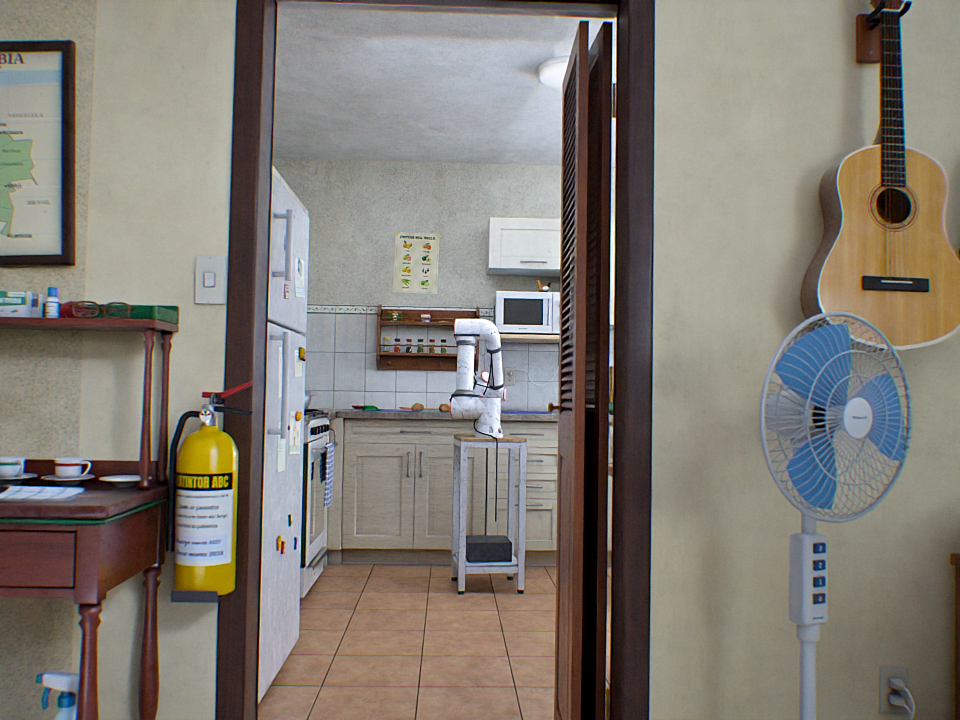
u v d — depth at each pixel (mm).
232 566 1833
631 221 1996
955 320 1877
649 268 1993
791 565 1690
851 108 2035
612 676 2077
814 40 2039
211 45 1984
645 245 1995
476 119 4601
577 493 2127
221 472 1806
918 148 2037
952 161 2039
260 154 1997
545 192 5496
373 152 5275
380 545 4783
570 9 2140
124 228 1958
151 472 1906
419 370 5413
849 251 1880
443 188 5473
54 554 1533
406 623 3614
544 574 4641
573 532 2123
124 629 1920
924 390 2012
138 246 1958
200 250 1963
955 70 2049
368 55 3742
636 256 1993
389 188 5460
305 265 3218
